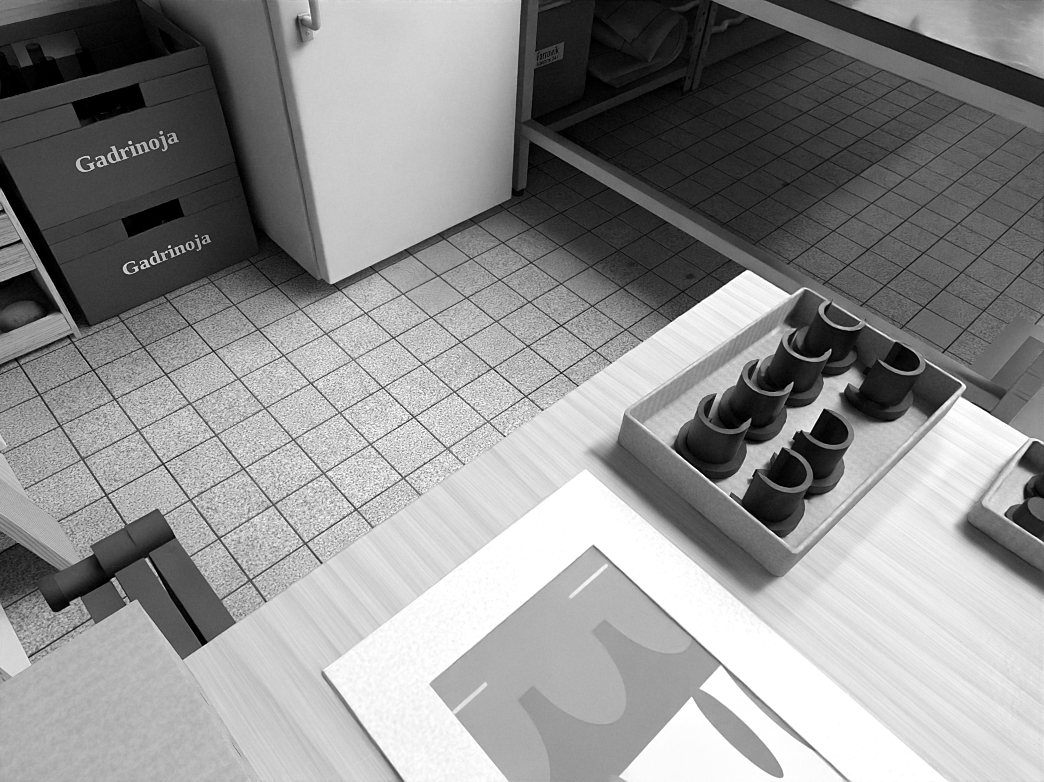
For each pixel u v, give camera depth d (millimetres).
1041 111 1010
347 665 365
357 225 1560
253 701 353
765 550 407
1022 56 1028
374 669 364
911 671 381
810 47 2742
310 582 395
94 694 276
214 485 1310
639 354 527
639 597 400
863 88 2534
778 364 490
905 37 1079
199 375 1481
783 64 2628
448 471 1357
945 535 438
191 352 1522
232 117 1544
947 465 475
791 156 2196
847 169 2164
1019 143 2331
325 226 1501
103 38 1512
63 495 1277
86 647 288
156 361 1501
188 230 1574
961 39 1057
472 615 386
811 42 2773
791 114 2376
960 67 1047
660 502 443
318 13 1171
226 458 1349
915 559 426
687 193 2030
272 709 351
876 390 486
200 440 1373
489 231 1861
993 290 1815
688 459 451
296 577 1199
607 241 1861
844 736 355
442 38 1431
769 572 415
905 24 1083
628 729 353
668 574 409
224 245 1659
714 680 372
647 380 510
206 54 1387
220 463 1341
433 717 351
